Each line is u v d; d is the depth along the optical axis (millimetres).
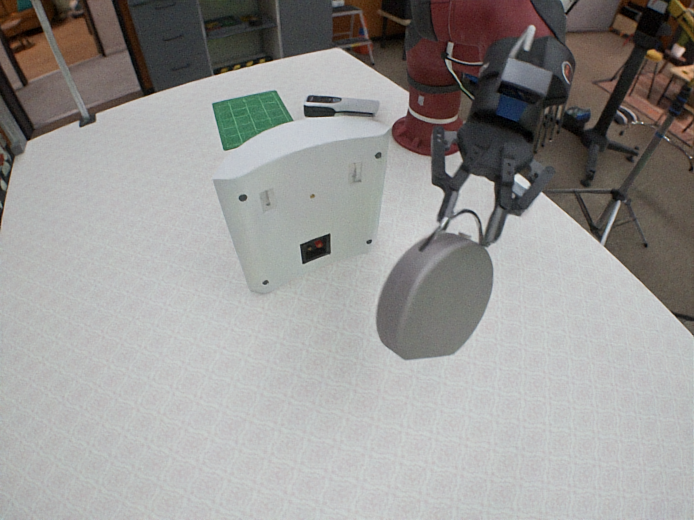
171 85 2413
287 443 500
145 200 815
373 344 604
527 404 536
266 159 459
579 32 4581
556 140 2452
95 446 473
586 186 2117
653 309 645
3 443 453
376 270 699
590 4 4167
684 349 585
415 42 706
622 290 676
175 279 676
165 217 779
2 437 459
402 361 585
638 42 1641
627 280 693
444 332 360
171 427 504
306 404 538
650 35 1575
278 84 1185
